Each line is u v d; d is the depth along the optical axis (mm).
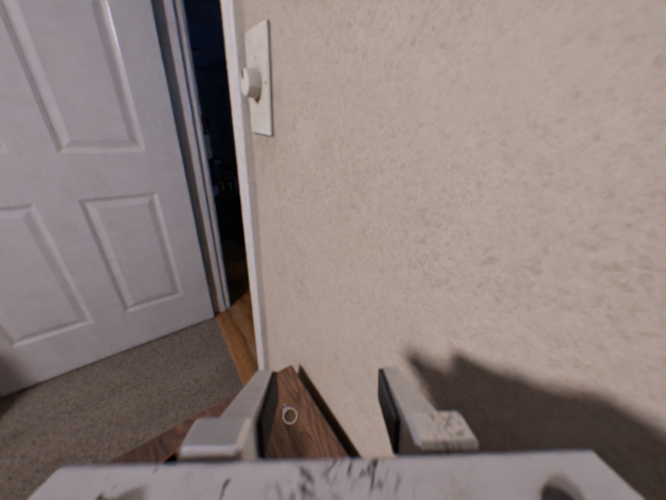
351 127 196
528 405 133
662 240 85
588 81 91
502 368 140
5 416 993
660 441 96
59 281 1012
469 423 167
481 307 142
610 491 51
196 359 1282
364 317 239
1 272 899
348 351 279
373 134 180
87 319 1131
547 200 108
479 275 139
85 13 781
